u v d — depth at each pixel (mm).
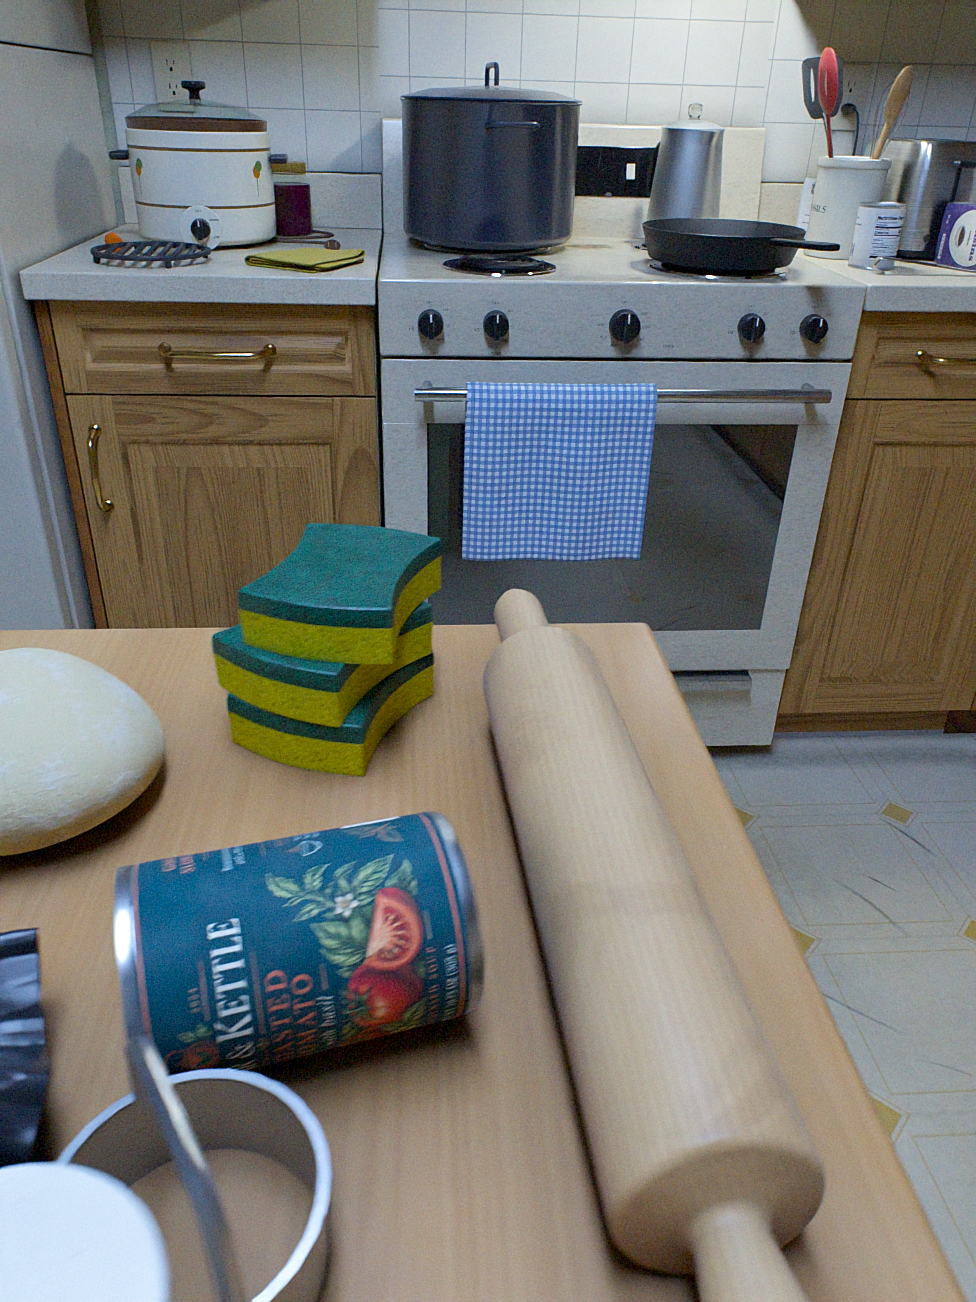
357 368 1551
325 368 1551
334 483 1642
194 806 420
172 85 1873
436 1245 262
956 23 1928
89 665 427
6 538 1520
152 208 1631
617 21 1882
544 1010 330
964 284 1542
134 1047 239
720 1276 223
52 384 1529
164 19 1828
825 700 1932
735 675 1835
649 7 1875
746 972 347
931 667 1918
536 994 336
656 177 1795
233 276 1444
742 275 1564
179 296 1451
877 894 1643
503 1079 306
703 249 1519
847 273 1619
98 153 1828
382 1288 252
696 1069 247
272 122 1921
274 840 309
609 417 1509
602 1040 267
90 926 358
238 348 1524
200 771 441
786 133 1999
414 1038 319
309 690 421
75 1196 125
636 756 381
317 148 1948
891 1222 271
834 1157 287
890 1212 273
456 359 1550
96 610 1721
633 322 1496
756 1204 236
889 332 1587
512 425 1504
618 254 1759
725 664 1830
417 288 1470
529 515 1584
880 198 1730
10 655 412
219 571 1703
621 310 1500
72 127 1688
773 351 1556
